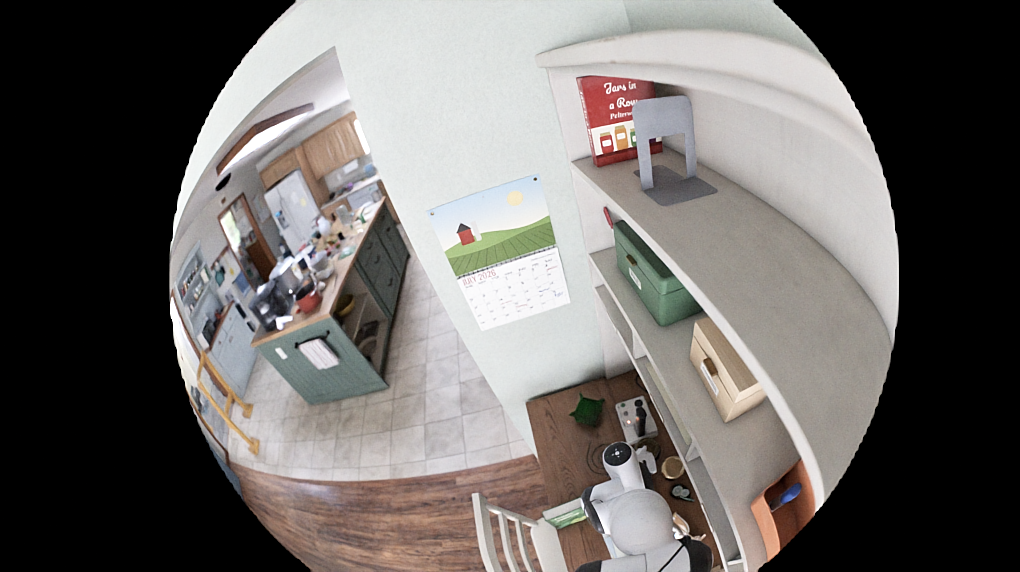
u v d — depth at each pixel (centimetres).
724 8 28.9
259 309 188.0
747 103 38.6
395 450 202.7
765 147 39.3
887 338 16.0
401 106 64.1
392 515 159.4
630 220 50.4
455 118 68.8
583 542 79.6
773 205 42.7
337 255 271.0
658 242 43.2
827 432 15.9
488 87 66.1
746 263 35.4
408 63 58.4
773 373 23.5
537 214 87.0
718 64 15.1
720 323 31.3
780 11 14.6
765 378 24.0
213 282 275.5
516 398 132.2
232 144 136.4
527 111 71.2
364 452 203.6
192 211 169.3
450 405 227.5
